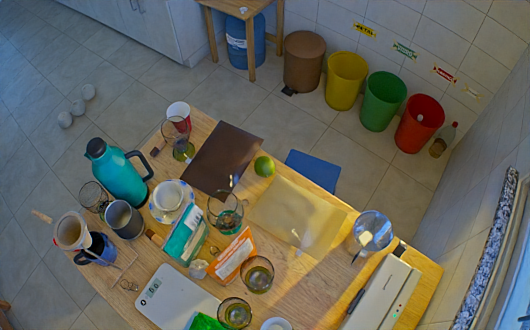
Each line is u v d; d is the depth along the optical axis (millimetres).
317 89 2207
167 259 939
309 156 1453
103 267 907
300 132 2047
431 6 1361
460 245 950
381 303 815
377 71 1856
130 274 913
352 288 900
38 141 2040
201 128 1148
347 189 1873
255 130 2053
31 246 1680
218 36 2349
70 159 1967
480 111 1613
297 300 887
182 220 798
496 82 1402
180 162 1087
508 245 631
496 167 978
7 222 1744
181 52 2109
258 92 2192
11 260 1625
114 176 820
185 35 2038
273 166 1029
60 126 2033
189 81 2246
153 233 953
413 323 842
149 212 1006
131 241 961
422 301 871
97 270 902
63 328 1466
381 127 1991
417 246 1519
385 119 1905
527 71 1011
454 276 848
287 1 1948
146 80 2263
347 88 1893
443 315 749
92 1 2271
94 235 886
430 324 791
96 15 2437
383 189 1871
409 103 1832
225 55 2361
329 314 867
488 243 658
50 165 1946
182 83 2239
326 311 871
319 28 1975
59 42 2561
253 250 880
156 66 2326
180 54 2115
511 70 1280
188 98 2175
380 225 906
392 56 1781
